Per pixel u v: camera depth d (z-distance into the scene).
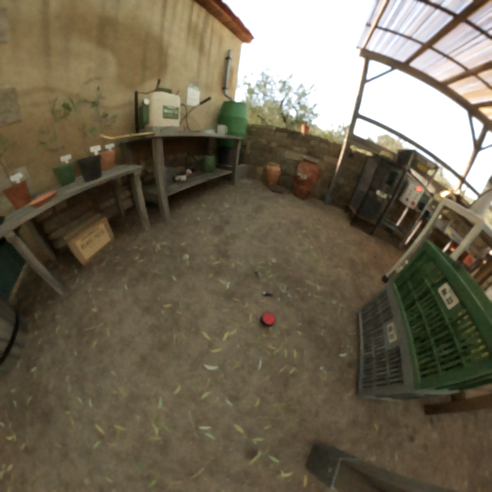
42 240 0.507
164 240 0.998
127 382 0.316
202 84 1.251
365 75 0.713
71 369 0.248
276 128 1.898
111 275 0.687
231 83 1.634
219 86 1.493
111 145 0.688
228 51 1.091
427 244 0.292
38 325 0.289
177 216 1.272
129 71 0.540
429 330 0.179
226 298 0.713
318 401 0.324
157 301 0.637
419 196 0.898
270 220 1.391
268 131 1.990
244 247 1.040
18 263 0.395
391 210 1.609
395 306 0.382
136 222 1.136
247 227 1.246
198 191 1.809
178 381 0.377
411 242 1.578
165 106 0.853
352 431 0.184
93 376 0.276
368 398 0.276
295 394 0.362
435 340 0.146
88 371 0.281
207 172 1.802
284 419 0.284
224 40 0.924
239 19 0.638
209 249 0.982
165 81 0.870
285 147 2.039
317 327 0.605
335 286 0.823
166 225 1.145
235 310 0.666
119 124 0.796
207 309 0.651
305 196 2.048
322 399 0.328
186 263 0.861
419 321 0.237
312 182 1.831
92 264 0.709
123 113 0.764
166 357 0.443
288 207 1.726
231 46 1.077
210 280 0.788
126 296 0.614
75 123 0.472
